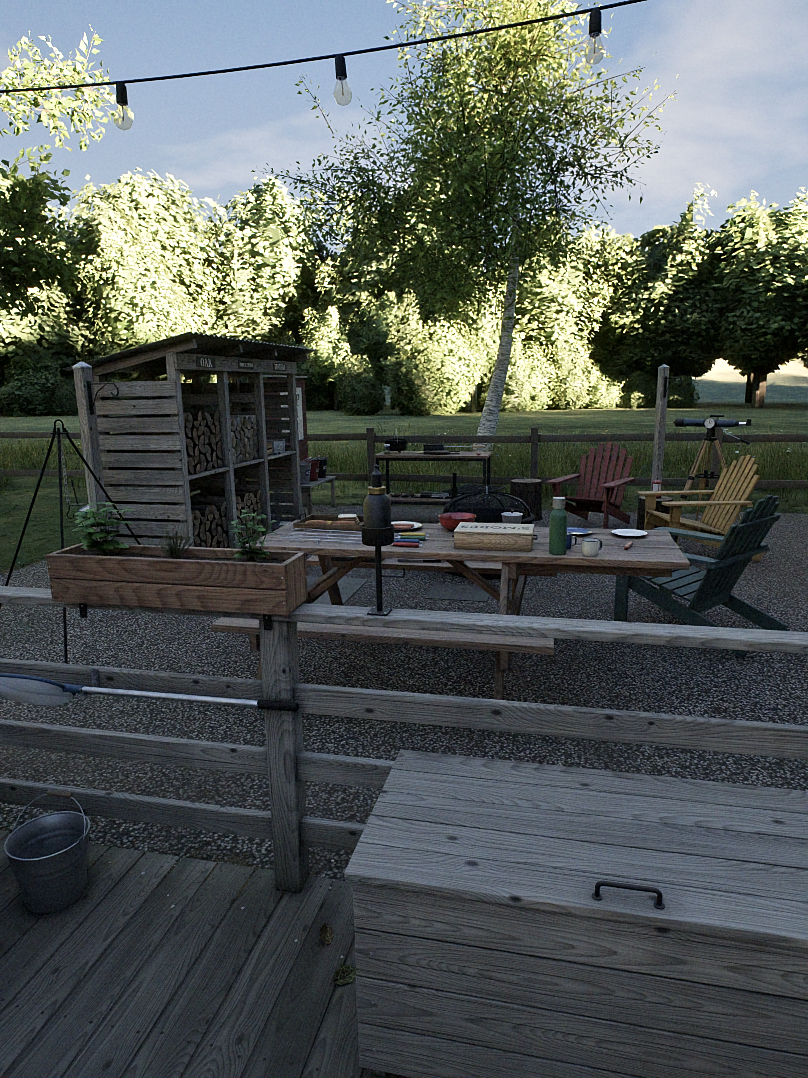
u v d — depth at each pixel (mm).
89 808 2377
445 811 1693
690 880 1447
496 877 1464
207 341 5420
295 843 2184
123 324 45985
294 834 2178
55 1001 1842
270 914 2137
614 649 4230
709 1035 1392
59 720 3419
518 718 1960
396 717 2044
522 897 1406
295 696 2104
